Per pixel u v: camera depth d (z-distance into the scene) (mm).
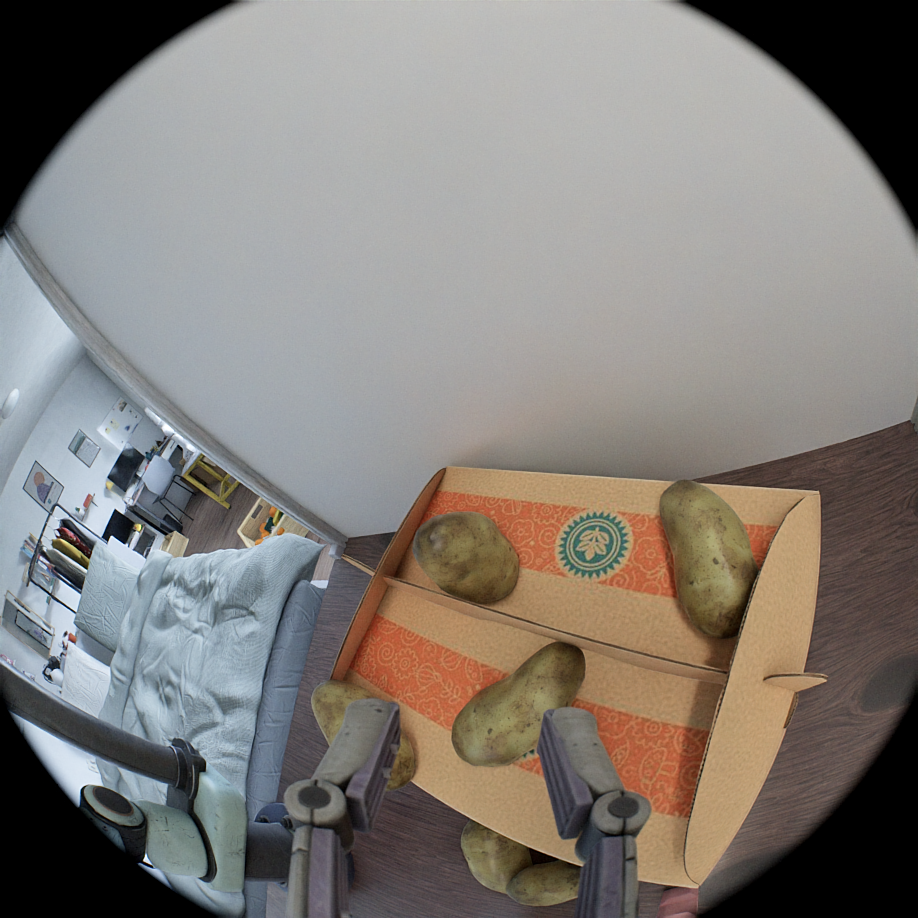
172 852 131
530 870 180
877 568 193
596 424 342
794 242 160
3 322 774
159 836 136
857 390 226
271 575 1075
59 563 1601
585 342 275
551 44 108
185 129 145
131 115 112
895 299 135
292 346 318
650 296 232
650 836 128
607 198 185
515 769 205
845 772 99
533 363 300
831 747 131
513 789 195
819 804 97
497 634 279
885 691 117
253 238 232
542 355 292
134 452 3657
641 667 206
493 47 116
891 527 196
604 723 198
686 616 211
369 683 307
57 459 2724
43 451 2536
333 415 387
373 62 127
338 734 72
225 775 685
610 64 111
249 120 153
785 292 193
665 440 342
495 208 205
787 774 148
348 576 585
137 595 1558
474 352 300
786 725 125
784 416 282
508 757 182
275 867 210
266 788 746
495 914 174
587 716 80
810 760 140
